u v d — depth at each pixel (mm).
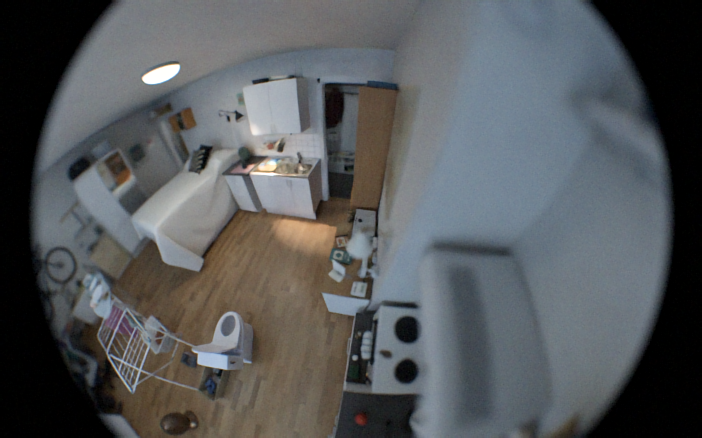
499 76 177
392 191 834
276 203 2575
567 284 217
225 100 1878
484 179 342
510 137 251
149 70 402
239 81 1675
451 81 243
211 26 357
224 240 2350
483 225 449
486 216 421
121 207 1406
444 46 243
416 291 882
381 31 786
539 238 357
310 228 2650
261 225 2640
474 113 245
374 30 780
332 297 1281
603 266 117
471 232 480
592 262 152
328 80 1676
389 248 814
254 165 2339
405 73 745
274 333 1499
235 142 2446
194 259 1721
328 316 1707
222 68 1408
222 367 777
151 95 1012
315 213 2903
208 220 2075
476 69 185
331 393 1102
